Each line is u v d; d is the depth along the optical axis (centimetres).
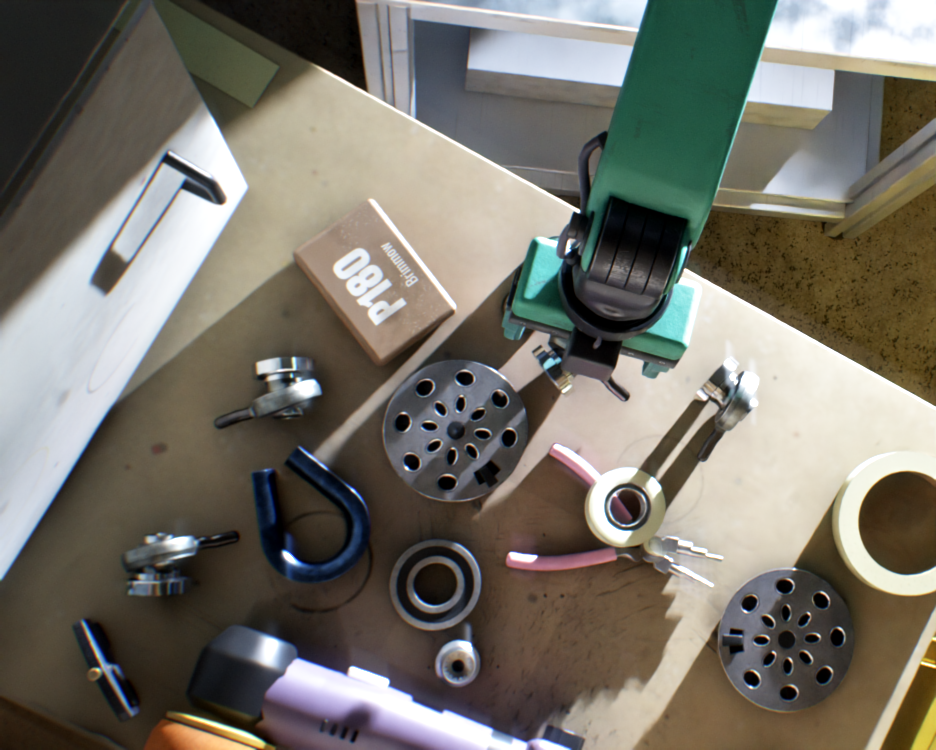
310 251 127.1
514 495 130.0
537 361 128.9
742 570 132.2
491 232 132.1
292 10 221.6
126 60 85.4
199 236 122.2
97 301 105.2
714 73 98.4
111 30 129.2
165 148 100.9
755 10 97.6
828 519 133.8
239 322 128.2
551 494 130.5
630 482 128.3
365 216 128.1
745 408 129.1
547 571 129.7
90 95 83.4
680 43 97.9
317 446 128.0
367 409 129.0
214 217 123.5
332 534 127.5
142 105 91.9
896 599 133.9
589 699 129.1
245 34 130.8
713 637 131.2
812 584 131.6
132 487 125.6
